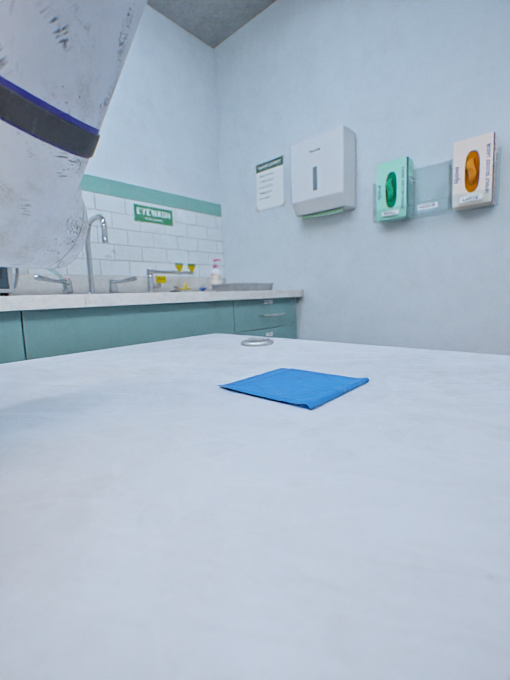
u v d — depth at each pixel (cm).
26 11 22.5
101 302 104.6
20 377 60.6
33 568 17.1
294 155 164.9
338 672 11.9
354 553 17.3
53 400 45.9
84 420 37.8
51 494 23.6
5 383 56.5
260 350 80.7
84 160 30.3
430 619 13.7
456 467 25.2
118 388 50.8
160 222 188.5
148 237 183.8
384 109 147.3
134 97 174.8
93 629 13.8
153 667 12.3
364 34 149.5
